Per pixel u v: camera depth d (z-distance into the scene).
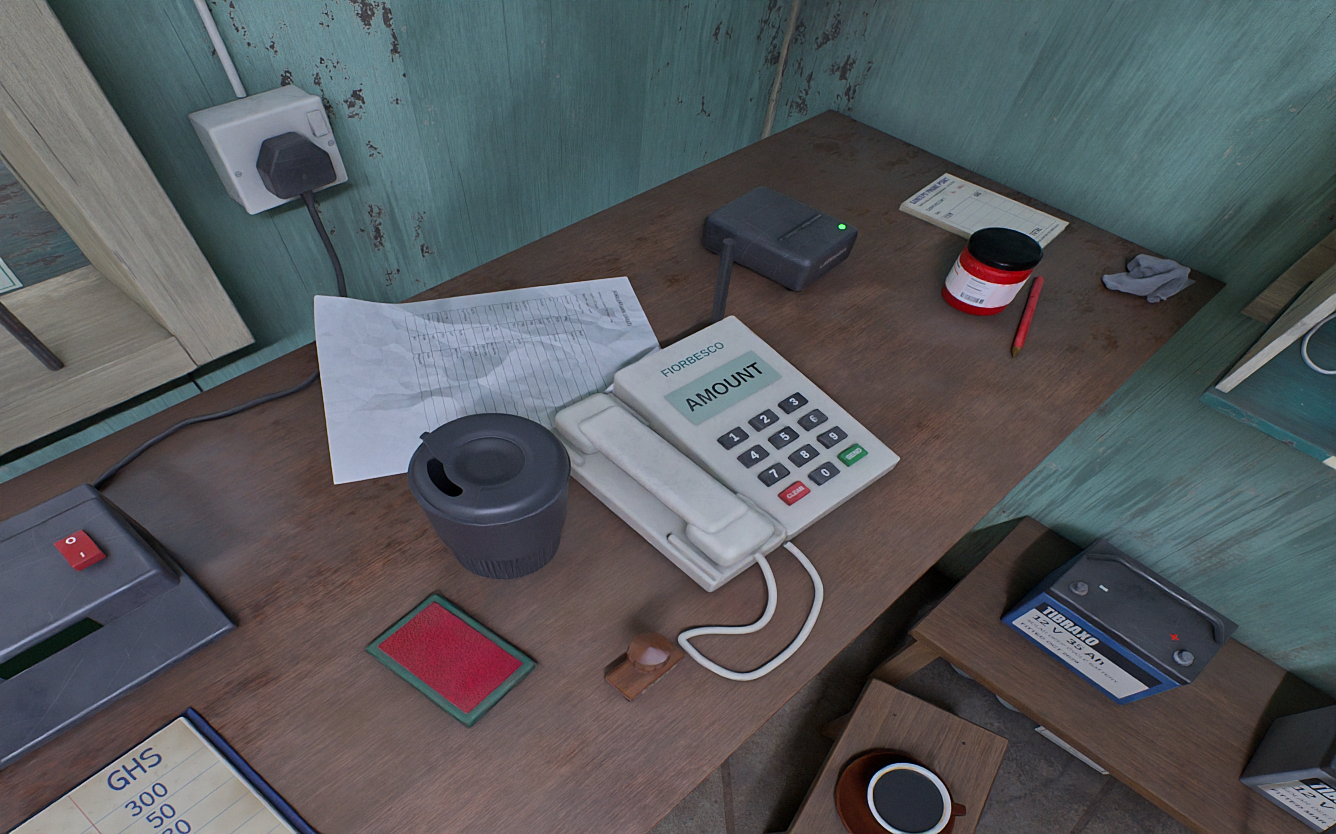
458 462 0.465
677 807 1.258
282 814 0.446
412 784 0.463
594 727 0.492
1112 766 1.026
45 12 0.398
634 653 0.466
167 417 0.622
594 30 0.757
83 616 0.424
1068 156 0.847
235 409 0.625
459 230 0.832
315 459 0.606
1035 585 1.189
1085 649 1.048
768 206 0.772
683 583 0.560
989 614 1.152
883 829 0.976
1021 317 0.768
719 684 0.515
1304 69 0.670
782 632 0.541
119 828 0.430
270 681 0.496
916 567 0.581
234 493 0.582
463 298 0.731
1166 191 0.806
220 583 0.536
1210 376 0.909
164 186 0.585
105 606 0.430
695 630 0.531
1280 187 0.738
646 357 0.622
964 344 0.737
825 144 0.946
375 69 0.632
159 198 0.505
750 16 0.898
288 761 0.467
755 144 0.935
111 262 0.544
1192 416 0.958
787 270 0.743
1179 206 0.807
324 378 0.654
